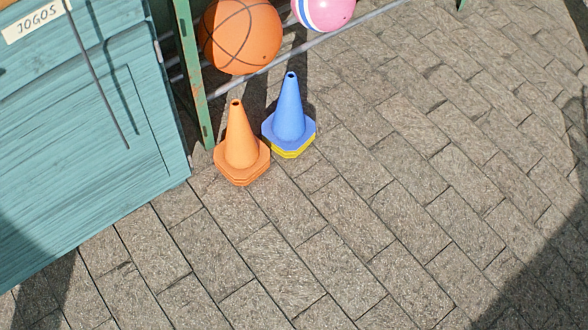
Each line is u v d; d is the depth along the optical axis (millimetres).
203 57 1475
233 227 1168
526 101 1464
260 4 1105
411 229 1190
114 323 1010
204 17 1113
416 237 1179
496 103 1446
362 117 1377
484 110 1426
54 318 997
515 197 1258
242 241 1147
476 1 1744
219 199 1207
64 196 847
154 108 857
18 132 651
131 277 1077
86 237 1011
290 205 1209
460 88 1469
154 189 1065
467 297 1094
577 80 1550
